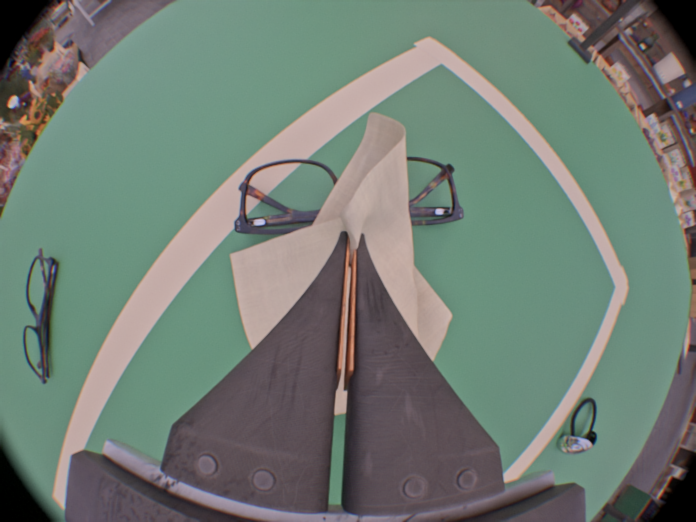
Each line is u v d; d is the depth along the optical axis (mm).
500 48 185
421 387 52
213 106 146
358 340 64
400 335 64
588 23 941
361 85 158
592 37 176
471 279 152
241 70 151
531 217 162
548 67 195
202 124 144
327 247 119
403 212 121
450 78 168
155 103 142
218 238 138
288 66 155
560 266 162
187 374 128
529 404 148
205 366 130
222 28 154
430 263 150
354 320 69
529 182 166
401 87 161
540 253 160
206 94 146
